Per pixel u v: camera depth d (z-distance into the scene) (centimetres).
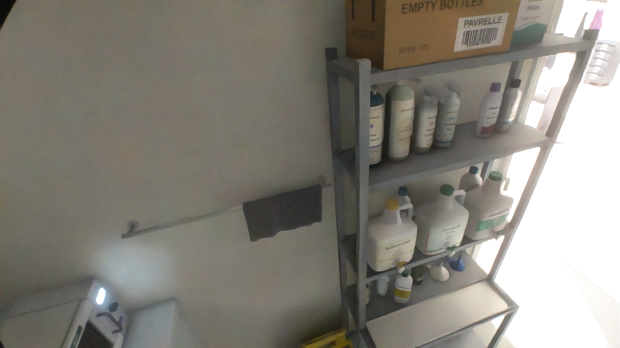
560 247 222.7
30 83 67.1
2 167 74.5
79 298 90.0
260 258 122.1
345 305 153.2
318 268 137.3
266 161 98.2
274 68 82.7
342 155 98.9
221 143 90.0
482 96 111.4
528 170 326.8
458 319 128.0
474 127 108.8
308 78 87.3
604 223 184.9
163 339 103.8
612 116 428.5
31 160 76.0
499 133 102.9
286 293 140.3
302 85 87.9
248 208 97.9
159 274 110.3
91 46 67.2
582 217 202.2
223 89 81.6
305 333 165.8
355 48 76.3
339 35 83.2
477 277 145.7
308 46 82.3
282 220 105.8
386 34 61.0
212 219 104.2
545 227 250.9
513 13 67.7
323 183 105.7
